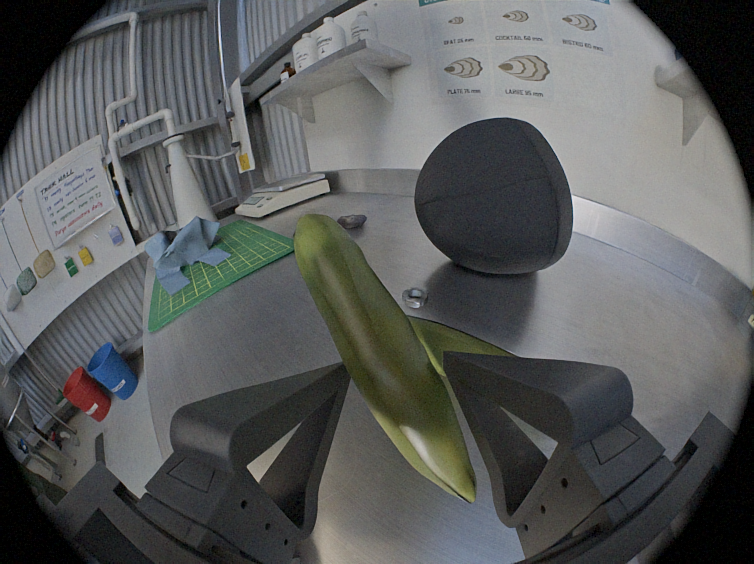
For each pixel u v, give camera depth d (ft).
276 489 0.168
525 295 0.730
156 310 0.897
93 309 3.151
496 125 0.566
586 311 0.609
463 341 0.469
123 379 3.213
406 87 1.637
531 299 0.708
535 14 0.519
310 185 2.265
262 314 0.801
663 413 0.222
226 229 1.915
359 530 0.267
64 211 1.718
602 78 0.556
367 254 1.096
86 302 2.923
